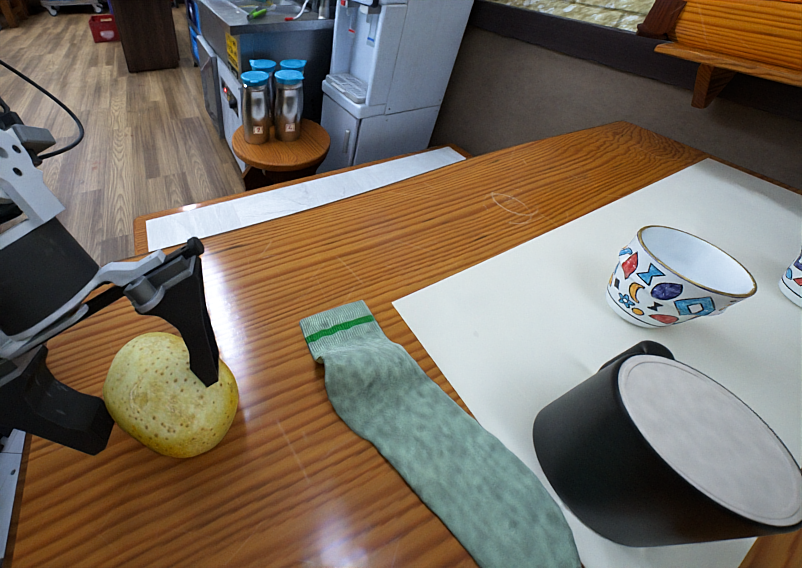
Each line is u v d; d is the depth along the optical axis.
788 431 0.241
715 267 0.286
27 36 3.676
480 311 0.324
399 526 0.199
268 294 0.335
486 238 0.407
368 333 0.298
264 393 0.260
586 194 0.486
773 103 0.527
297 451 0.229
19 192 0.170
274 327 0.306
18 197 0.170
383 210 0.446
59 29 3.968
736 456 0.154
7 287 0.162
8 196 0.169
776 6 0.415
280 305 0.326
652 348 0.218
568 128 0.849
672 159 0.577
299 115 1.076
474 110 1.108
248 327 0.306
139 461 0.221
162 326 0.303
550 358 0.286
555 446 0.211
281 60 1.213
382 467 0.223
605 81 0.754
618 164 0.558
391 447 0.227
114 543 0.189
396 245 0.395
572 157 0.572
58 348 0.282
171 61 2.838
